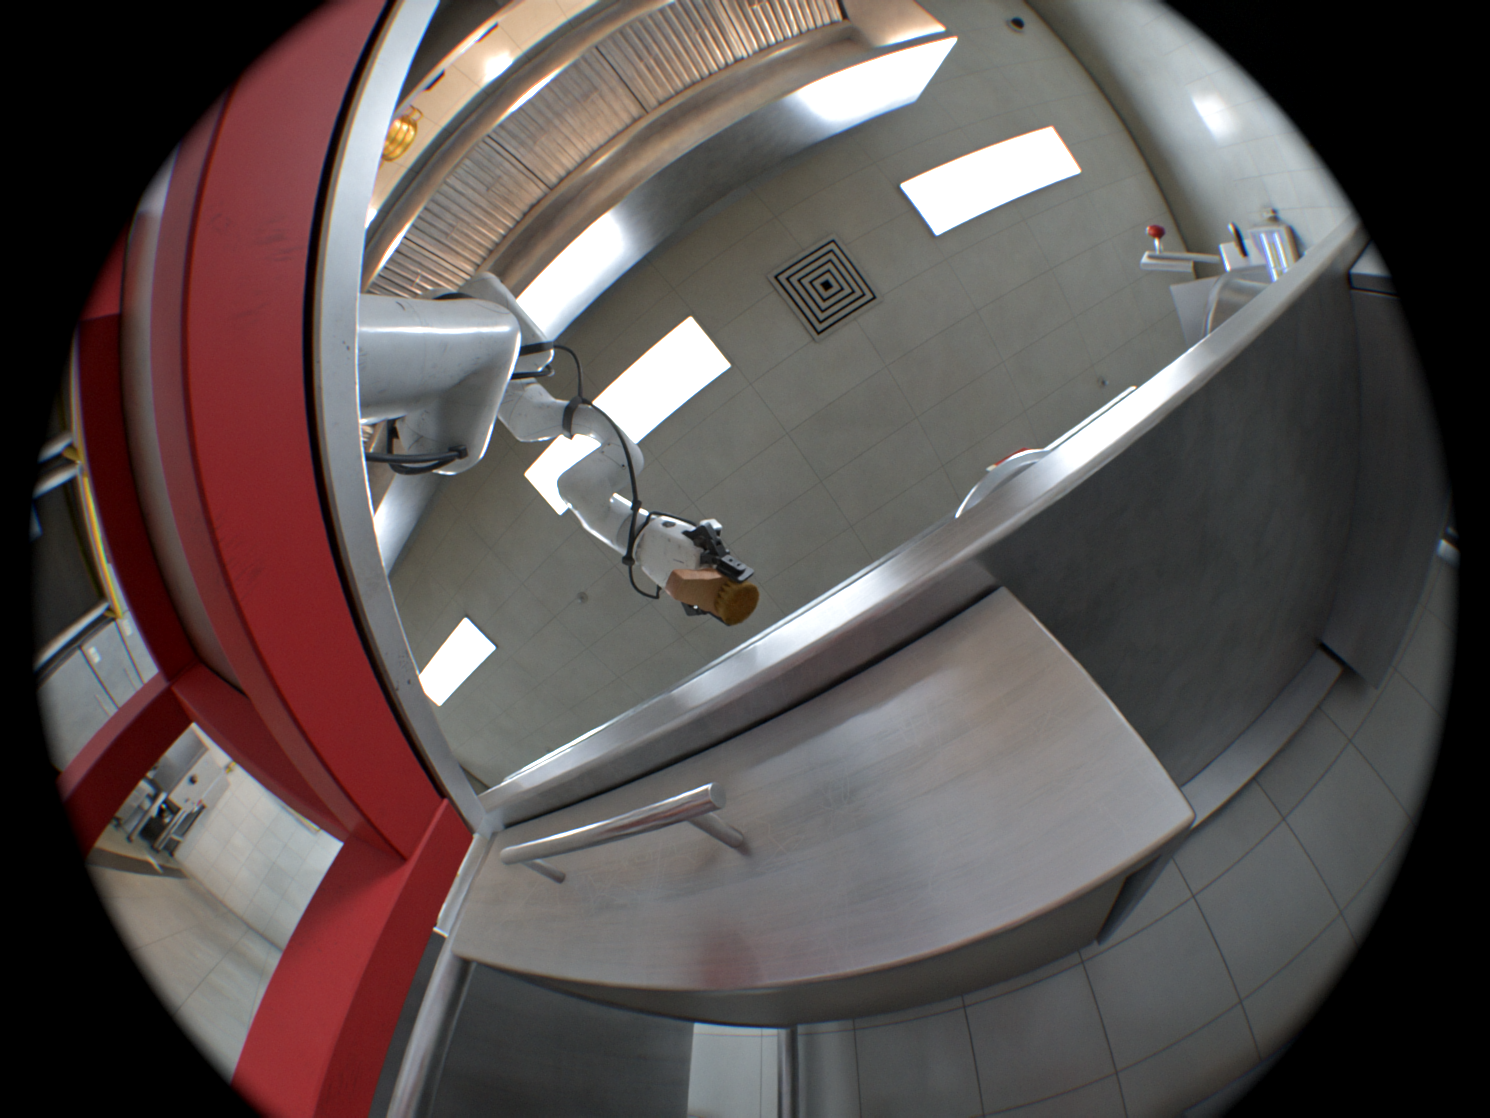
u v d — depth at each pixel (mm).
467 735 3100
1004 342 1581
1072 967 304
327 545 76
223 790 1106
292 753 74
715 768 230
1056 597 196
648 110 900
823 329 1635
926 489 1981
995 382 1686
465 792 151
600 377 1759
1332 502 128
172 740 85
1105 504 168
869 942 102
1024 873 89
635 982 131
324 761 73
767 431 1881
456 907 418
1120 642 211
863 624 207
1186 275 1113
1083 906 111
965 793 125
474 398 292
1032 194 1149
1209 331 188
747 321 1634
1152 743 275
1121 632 207
